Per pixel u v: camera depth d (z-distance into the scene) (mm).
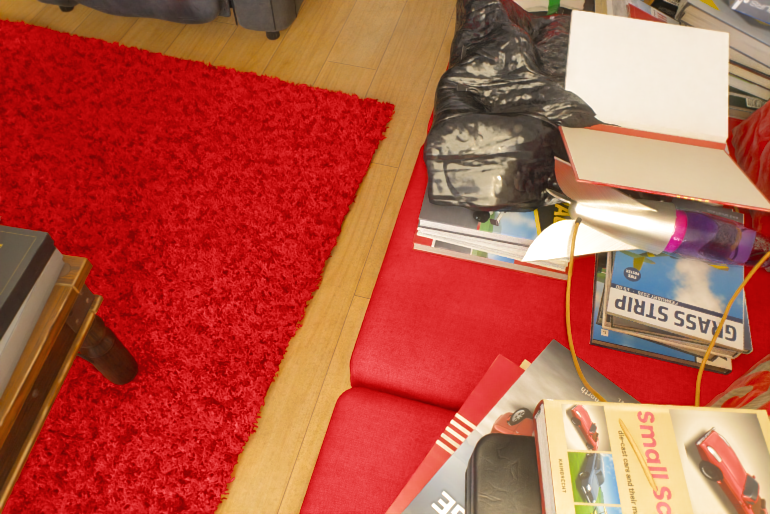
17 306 980
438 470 759
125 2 2017
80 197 1714
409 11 2282
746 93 1307
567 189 960
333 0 2318
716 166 965
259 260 1589
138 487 1267
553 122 1032
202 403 1368
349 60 2114
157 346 1460
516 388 824
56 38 2130
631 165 928
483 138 1024
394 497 879
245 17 2023
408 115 1958
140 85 1987
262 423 1375
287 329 1474
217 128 1883
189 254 1608
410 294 1071
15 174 1761
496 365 885
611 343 998
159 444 1321
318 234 1657
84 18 2239
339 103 1955
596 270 1100
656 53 1067
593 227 985
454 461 765
